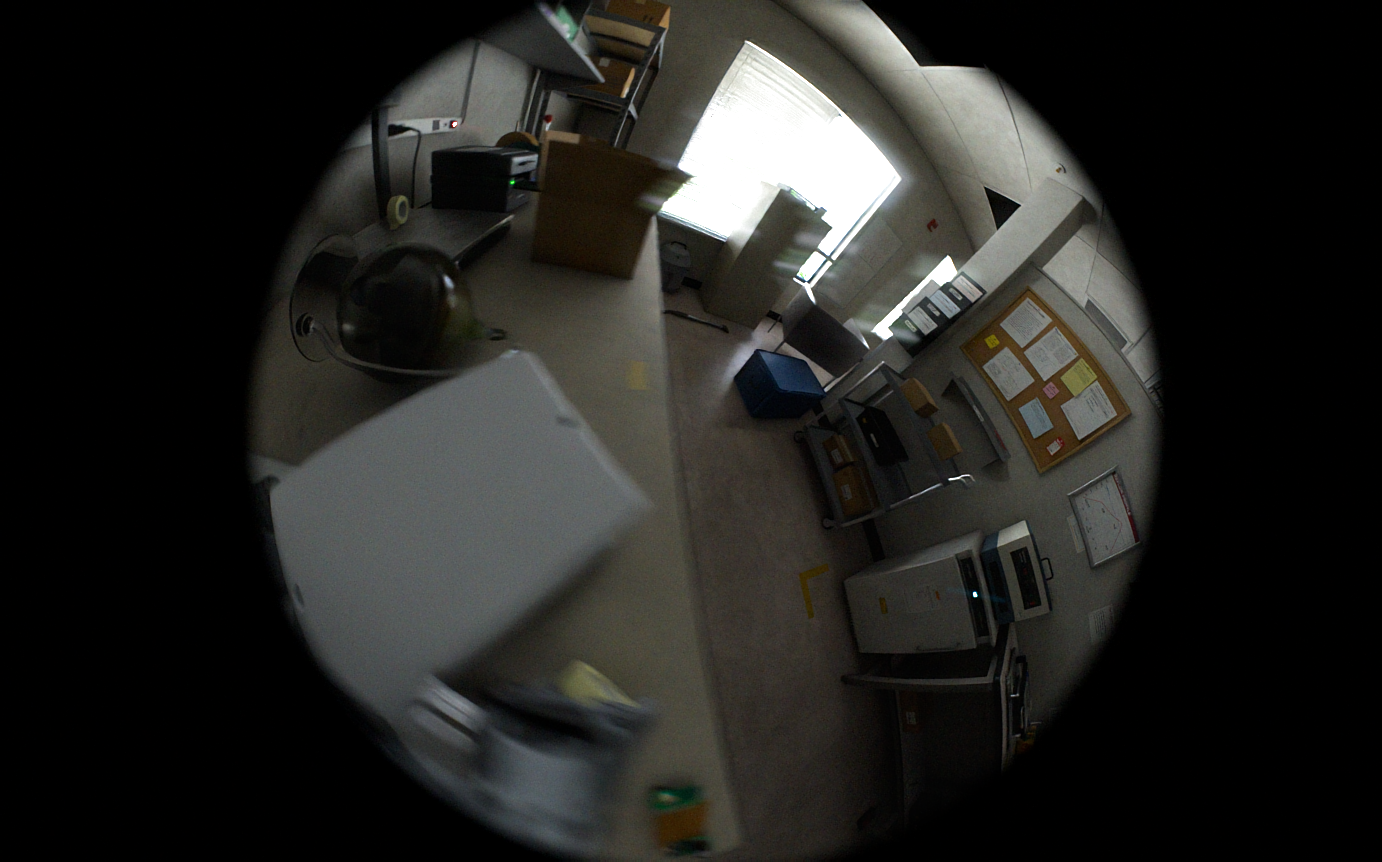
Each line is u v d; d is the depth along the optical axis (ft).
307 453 0.238
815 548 4.663
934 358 4.454
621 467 0.807
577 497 0.341
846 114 3.322
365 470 0.182
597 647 0.489
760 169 5.059
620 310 1.242
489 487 0.284
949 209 5.321
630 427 0.903
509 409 0.354
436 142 0.741
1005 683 1.021
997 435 2.922
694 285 8.354
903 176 4.644
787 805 1.369
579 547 0.306
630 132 3.721
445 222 0.810
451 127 0.721
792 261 6.436
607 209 1.036
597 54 1.804
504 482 0.298
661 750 0.365
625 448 0.850
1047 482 2.137
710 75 2.714
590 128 3.478
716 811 0.254
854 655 3.558
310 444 0.253
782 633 3.386
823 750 2.173
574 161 0.739
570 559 0.291
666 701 0.463
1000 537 2.391
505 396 0.361
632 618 0.572
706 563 3.607
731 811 0.259
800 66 2.361
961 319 3.620
